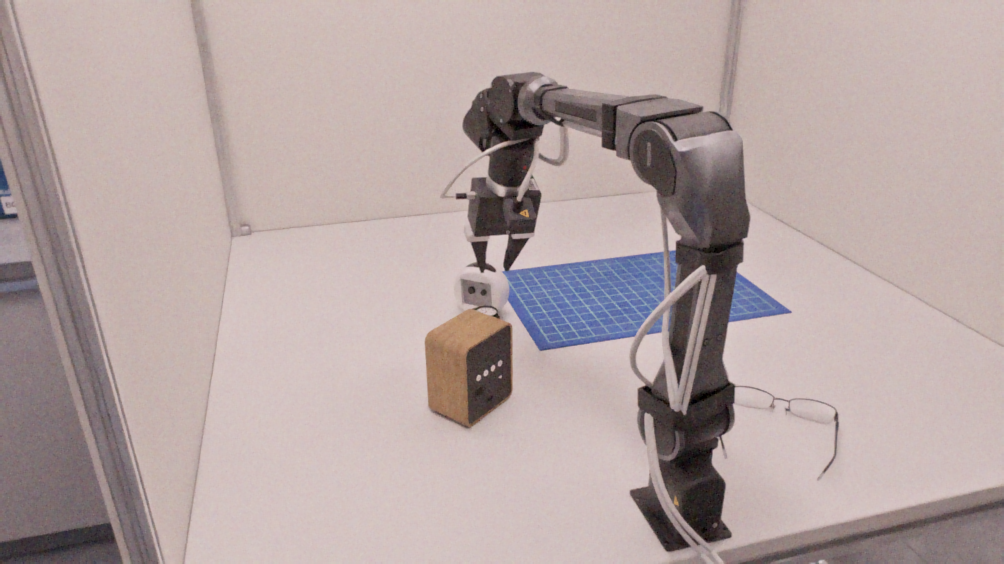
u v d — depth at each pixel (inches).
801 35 59.51
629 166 70.94
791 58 61.04
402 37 60.54
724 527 31.41
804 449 36.36
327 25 58.65
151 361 28.98
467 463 35.62
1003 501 35.75
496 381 39.04
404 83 62.09
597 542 30.93
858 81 54.10
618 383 41.82
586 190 70.75
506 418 38.90
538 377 42.46
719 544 30.77
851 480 34.28
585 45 64.93
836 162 57.36
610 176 70.83
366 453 36.37
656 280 53.90
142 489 22.47
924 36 47.99
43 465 71.08
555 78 65.42
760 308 49.76
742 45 67.45
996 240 44.71
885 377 42.14
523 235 40.74
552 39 63.93
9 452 69.66
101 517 75.00
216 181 56.80
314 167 62.93
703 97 70.06
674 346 28.67
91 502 74.02
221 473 35.11
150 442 27.29
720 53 68.69
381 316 49.41
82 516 74.40
